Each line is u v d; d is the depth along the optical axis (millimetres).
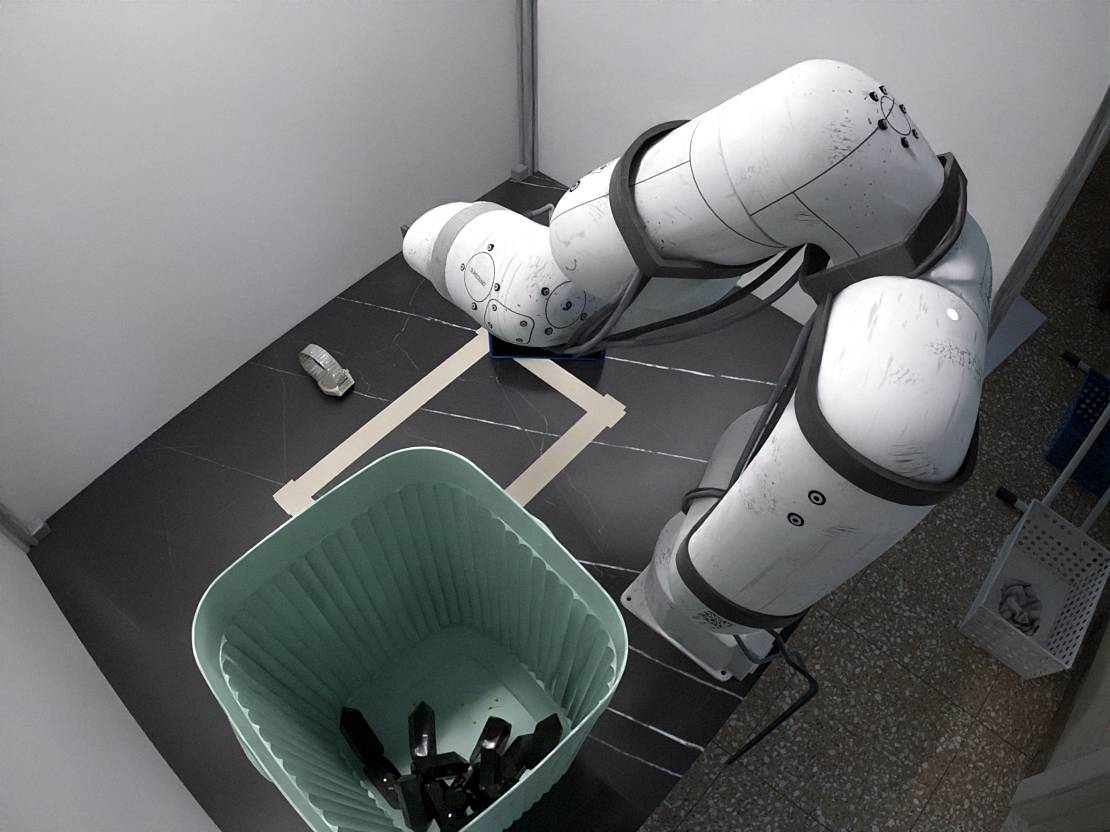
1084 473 1849
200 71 629
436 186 986
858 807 1392
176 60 603
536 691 660
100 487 790
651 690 681
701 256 372
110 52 548
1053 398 2001
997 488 1828
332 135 800
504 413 857
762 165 320
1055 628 1602
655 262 366
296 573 477
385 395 869
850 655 1583
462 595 635
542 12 897
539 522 456
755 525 358
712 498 488
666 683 685
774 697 1533
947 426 282
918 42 610
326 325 930
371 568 536
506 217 497
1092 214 2518
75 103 550
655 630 712
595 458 825
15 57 485
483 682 682
